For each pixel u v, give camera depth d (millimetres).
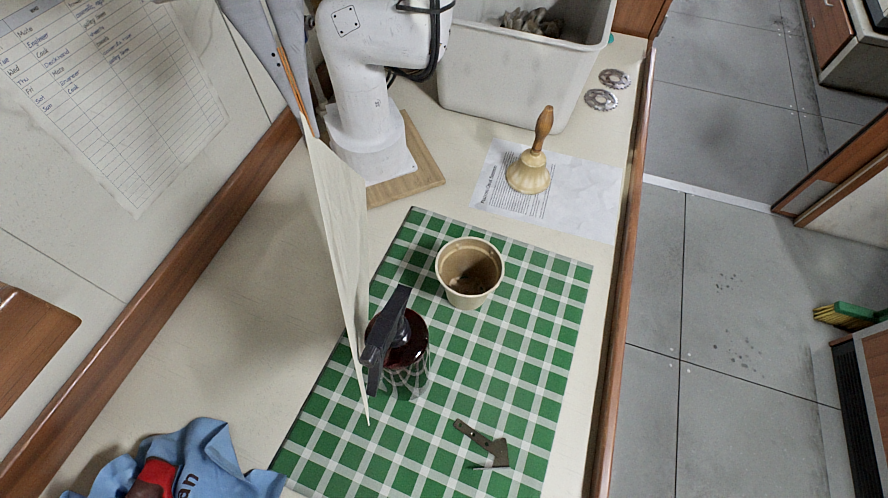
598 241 681
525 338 590
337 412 532
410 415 532
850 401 1389
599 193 734
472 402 542
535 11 939
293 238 670
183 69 514
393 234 679
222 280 628
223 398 540
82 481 488
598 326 604
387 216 698
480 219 699
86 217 452
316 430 520
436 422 529
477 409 538
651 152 2030
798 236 1789
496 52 686
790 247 1759
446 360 570
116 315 523
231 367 561
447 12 493
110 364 519
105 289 498
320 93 806
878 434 1231
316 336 586
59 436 480
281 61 276
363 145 661
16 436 446
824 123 2170
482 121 824
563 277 642
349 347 577
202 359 566
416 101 850
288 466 498
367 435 519
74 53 395
